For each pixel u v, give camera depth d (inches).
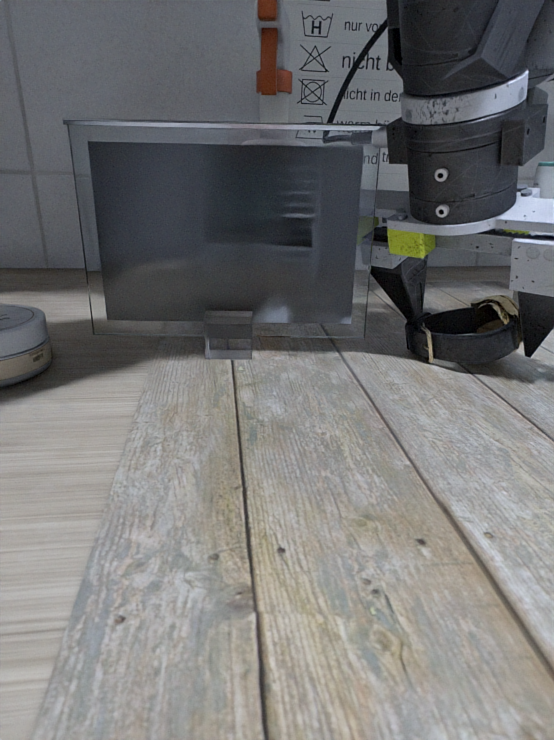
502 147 9.84
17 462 8.56
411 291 13.79
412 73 9.70
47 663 5.19
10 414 10.15
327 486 7.95
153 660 5.17
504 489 7.97
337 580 6.18
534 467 8.56
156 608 5.76
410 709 4.76
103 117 21.83
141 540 6.77
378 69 22.20
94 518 7.25
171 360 12.87
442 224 10.86
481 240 11.03
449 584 6.15
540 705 4.83
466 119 9.52
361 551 6.64
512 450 9.05
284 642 5.38
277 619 5.64
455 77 9.24
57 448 8.98
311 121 22.64
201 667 5.11
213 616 5.67
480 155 9.91
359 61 11.55
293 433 9.49
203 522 7.12
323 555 6.56
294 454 8.81
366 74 22.22
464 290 20.48
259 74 18.96
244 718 4.66
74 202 22.89
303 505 7.50
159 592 5.97
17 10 20.28
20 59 20.84
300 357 13.20
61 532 6.98
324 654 5.26
